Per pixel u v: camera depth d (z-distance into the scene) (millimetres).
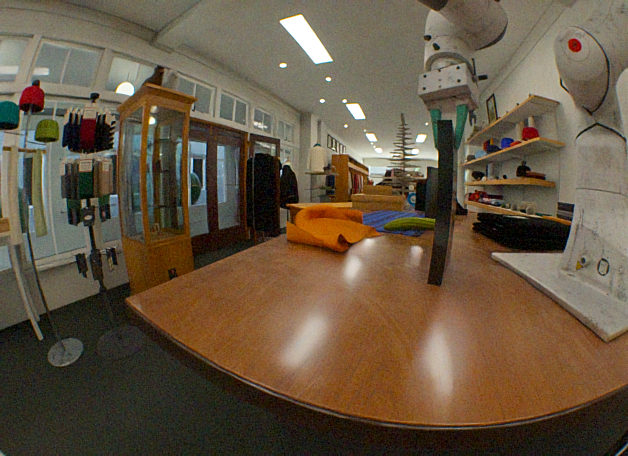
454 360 127
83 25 776
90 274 1488
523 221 410
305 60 2947
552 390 63
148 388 768
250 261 354
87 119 686
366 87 3893
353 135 8346
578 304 125
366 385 118
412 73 3058
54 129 668
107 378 703
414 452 110
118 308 1417
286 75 3464
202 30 1876
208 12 1456
